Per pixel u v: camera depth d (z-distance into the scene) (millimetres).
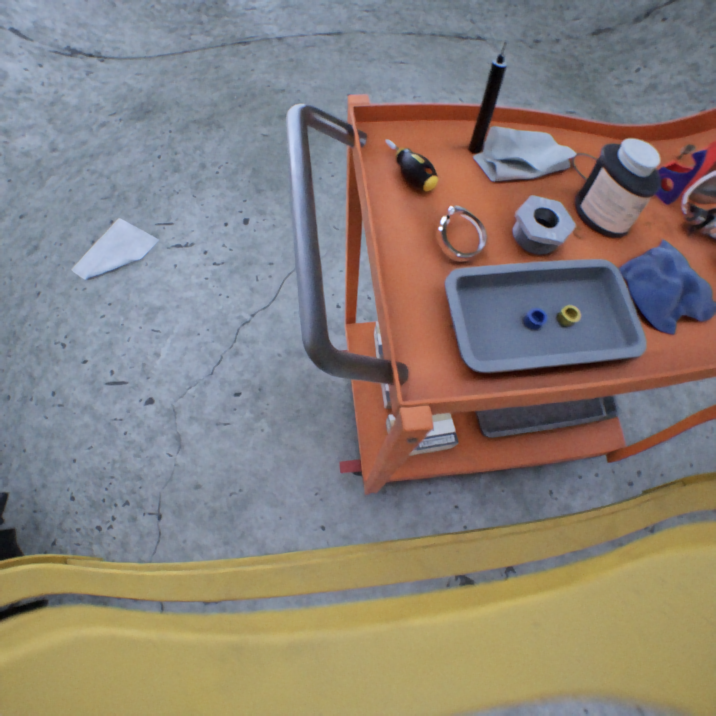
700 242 535
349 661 134
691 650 136
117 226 1551
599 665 132
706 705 132
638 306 466
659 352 460
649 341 465
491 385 440
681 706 131
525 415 1069
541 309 457
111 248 1511
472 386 440
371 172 551
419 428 391
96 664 129
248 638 137
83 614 158
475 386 440
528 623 139
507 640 137
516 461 1028
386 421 1037
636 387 441
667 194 547
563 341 458
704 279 508
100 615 157
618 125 588
